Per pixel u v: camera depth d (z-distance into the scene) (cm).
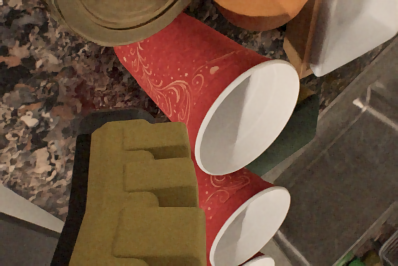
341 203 109.4
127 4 25.1
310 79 57.7
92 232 7.5
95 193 8.2
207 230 40.7
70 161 41.6
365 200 108.3
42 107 36.8
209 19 42.3
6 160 37.5
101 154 9.0
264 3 35.0
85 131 9.8
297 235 109.3
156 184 8.2
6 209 143.6
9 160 37.7
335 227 107.8
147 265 7.1
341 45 49.7
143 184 8.2
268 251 78.4
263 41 48.4
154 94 34.3
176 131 9.4
